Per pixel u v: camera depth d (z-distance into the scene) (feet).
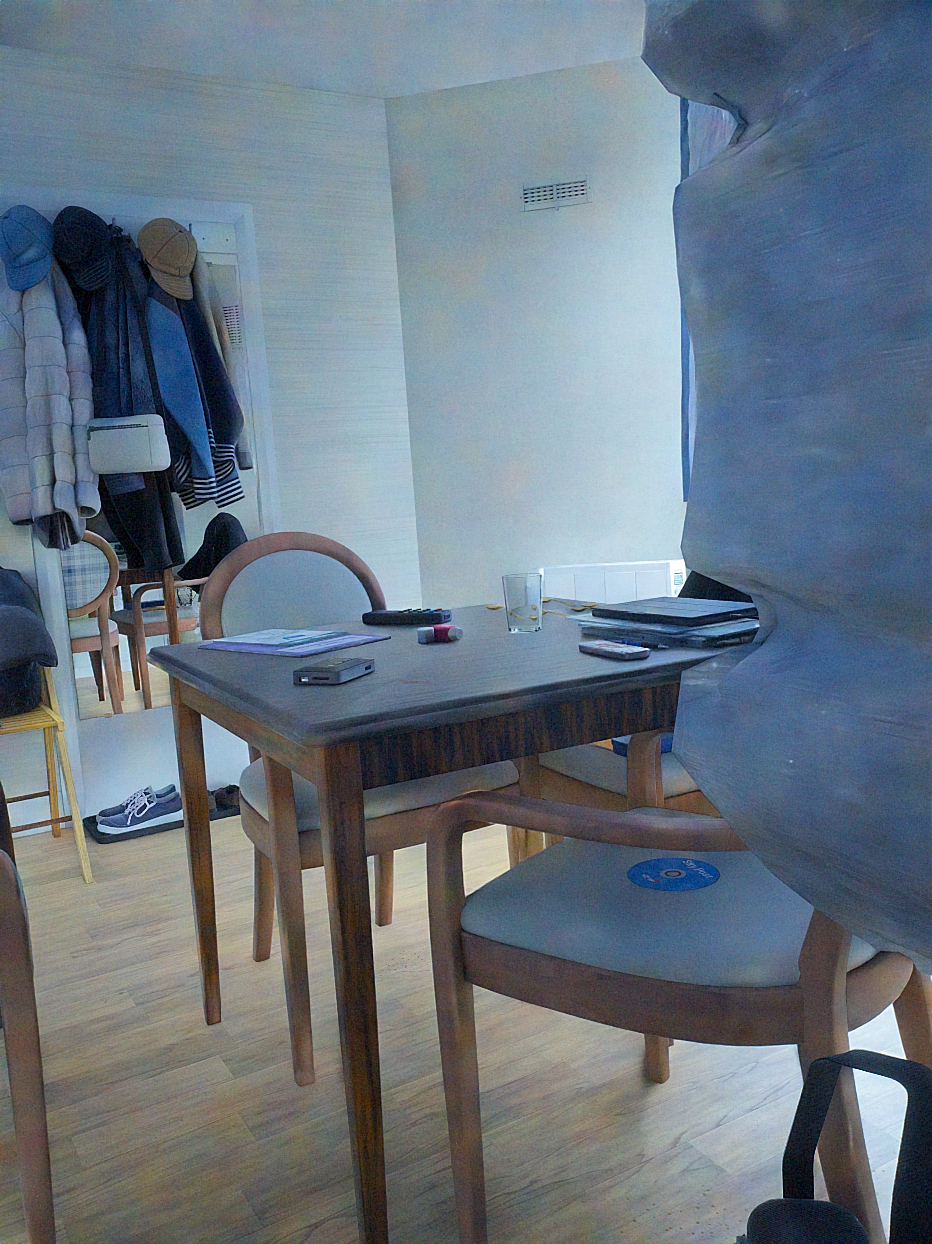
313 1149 5.556
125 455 10.296
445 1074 4.634
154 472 11.249
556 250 12.441
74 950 8.257
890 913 0.531
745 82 0.517
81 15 10.116
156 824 11.127
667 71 0.528
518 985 4.358
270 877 7.580
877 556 0.445
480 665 5.221
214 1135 5.742
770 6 0.458
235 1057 6.512
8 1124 5.999
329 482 12.701
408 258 12.884
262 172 12.032
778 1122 5.522
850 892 0.548
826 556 0.469
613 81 12.038
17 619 9.801
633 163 12.102
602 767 6.520
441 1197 5.119
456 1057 4.576
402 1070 6.233
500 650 5.641
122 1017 7.126
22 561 11.078
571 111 12.192
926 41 0.415
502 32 11.072
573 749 6.935
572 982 4.190
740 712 0.540
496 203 12.537
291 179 12.204
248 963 7.797
